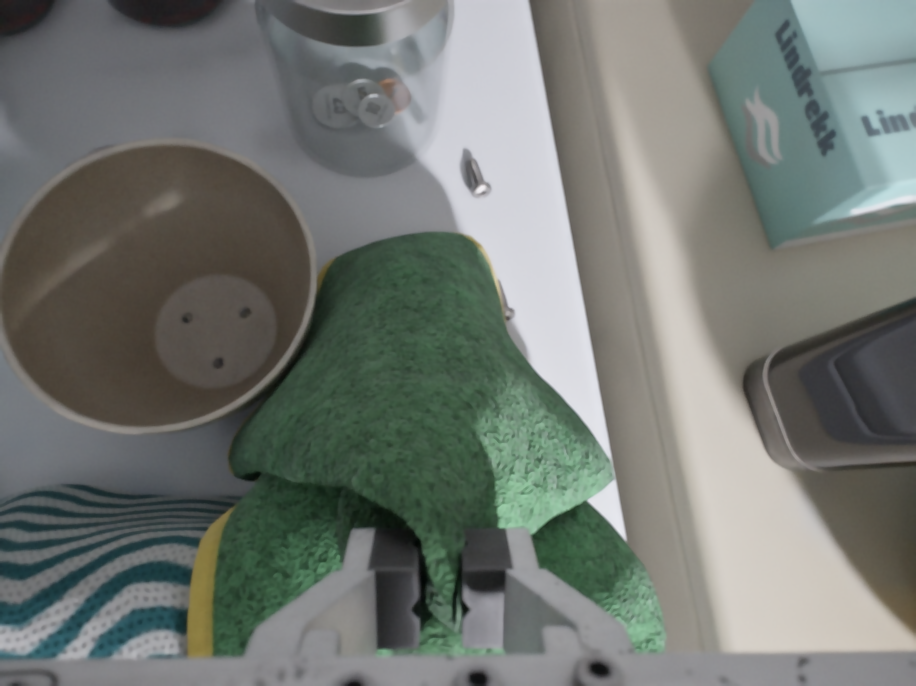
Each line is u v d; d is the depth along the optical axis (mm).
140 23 295
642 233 291
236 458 191
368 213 281
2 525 189
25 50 286
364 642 113
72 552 165
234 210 234
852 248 298
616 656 81
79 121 280
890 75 248
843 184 244
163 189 224
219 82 291
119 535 174
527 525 148
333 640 94
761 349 281
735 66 294
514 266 280
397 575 114
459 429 140
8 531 183
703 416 270
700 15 324
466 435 140
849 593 257
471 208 286
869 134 240
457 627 125
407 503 124
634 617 153
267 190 212
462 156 292
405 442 135
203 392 246
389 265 202
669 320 280
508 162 293
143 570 157
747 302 286
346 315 192
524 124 299
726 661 80
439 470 129
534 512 150
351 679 73
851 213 260
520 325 274
